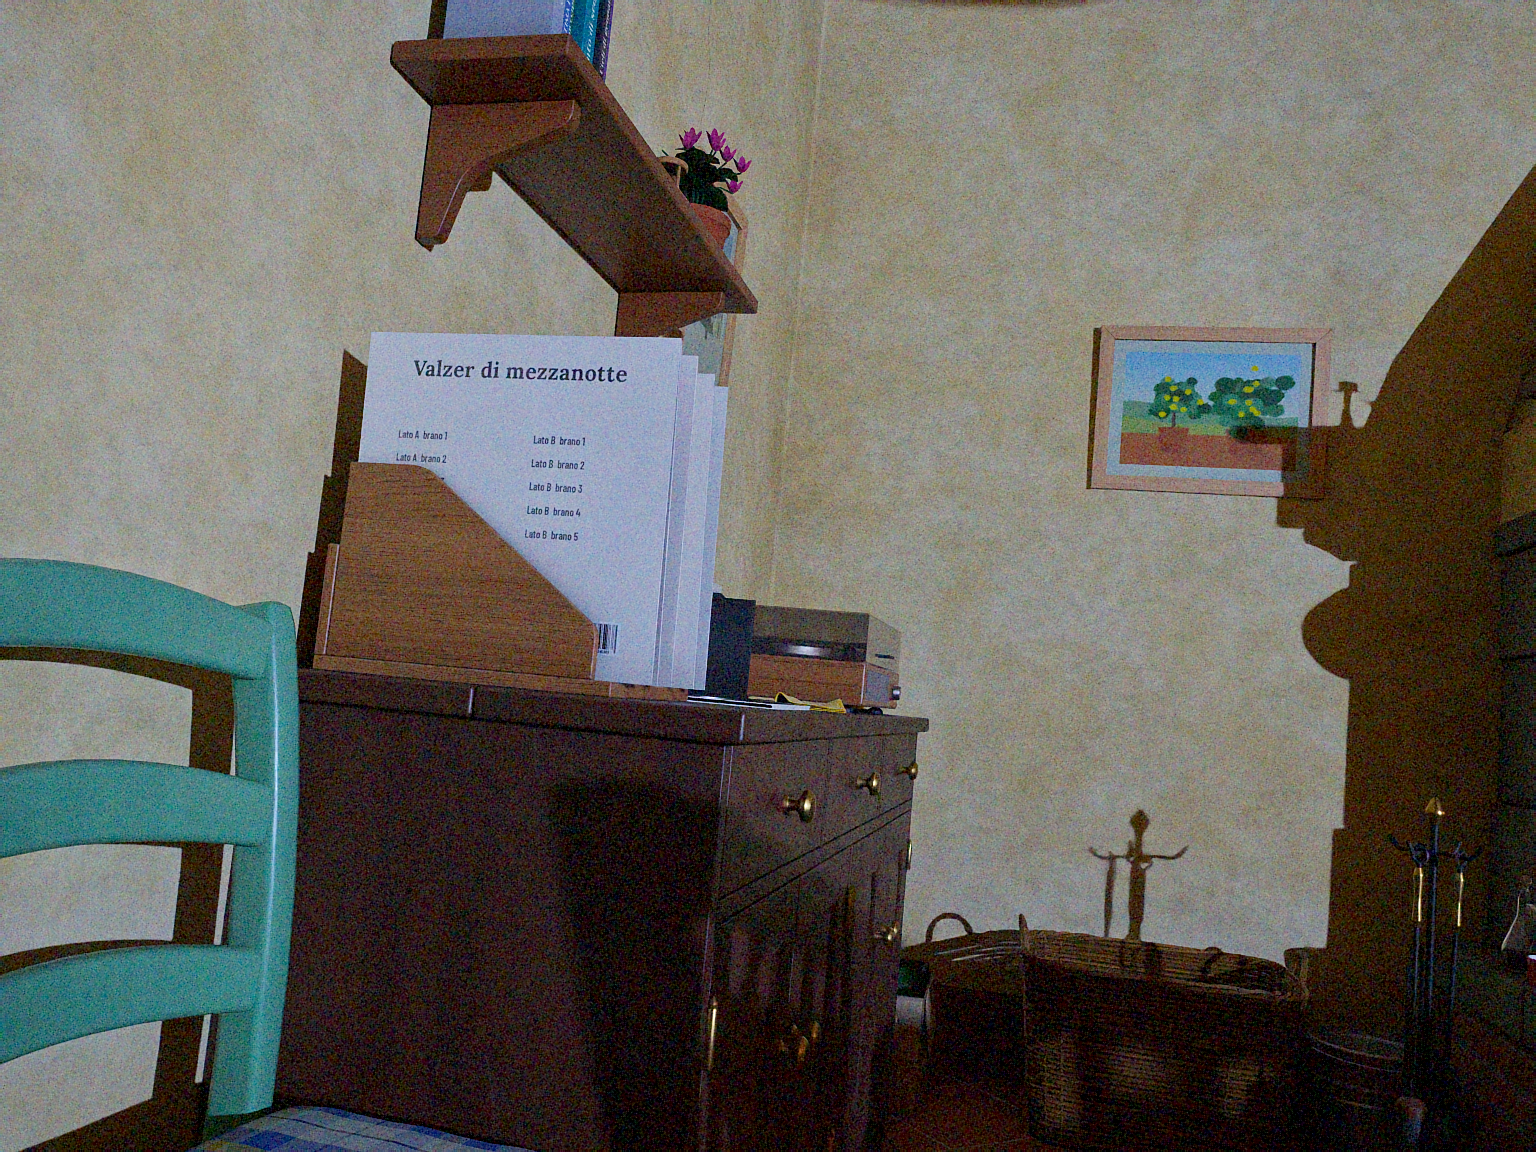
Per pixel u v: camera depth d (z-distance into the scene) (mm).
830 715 1368
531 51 1222
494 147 1320
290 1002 1071
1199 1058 2332
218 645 923
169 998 859
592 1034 1006
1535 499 2498
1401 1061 2379
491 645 1095
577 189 1545
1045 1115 2407
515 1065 1018
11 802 740
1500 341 2741
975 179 3066
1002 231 3035
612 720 1013
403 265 1316
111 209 918
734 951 1084
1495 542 2685
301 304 1149
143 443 966
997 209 3044
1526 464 2560
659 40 2033
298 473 1162
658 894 1007
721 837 1014
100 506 927
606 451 1101
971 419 2996
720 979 1041
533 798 1042
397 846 1066
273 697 954
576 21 1346
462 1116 1023
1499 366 2736
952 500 2983
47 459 876
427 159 1338
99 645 833
